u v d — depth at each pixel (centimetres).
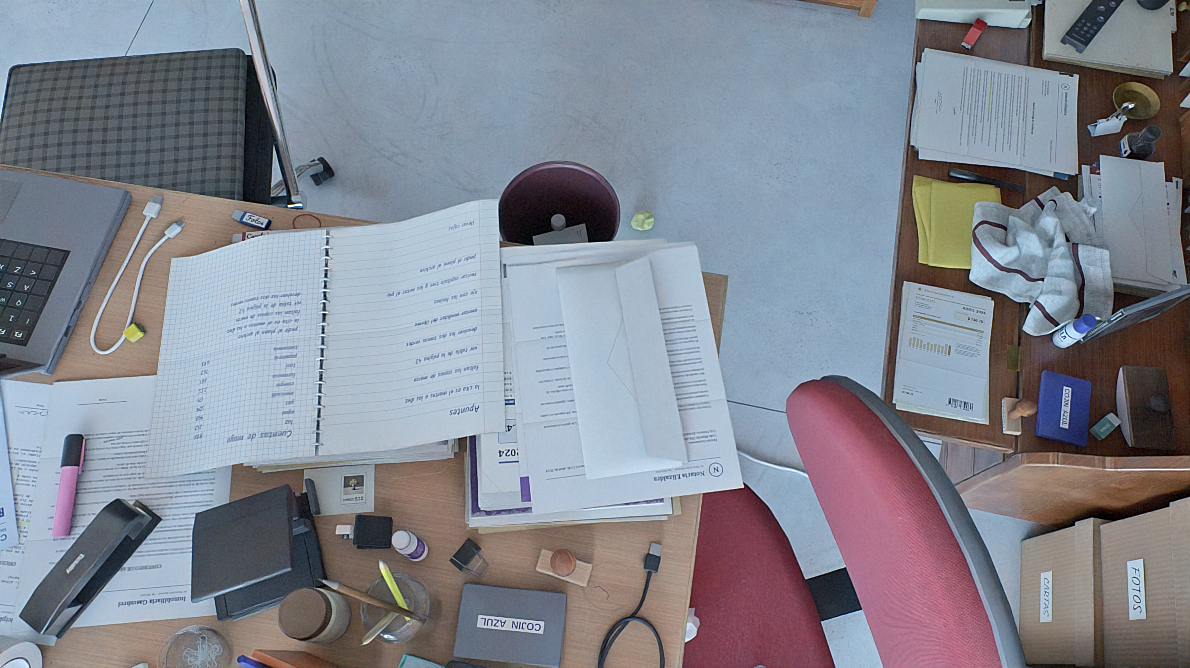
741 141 199.4
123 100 135.3
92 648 88.8
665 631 89.4
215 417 94.8
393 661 88.3
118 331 101.9
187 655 87.6
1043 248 142.7
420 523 93.5
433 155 197.9
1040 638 151.2
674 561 92.0
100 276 104.5
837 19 212.6
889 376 138.0
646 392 87.7
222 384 96.0
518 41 210.1
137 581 91.1
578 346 90.0
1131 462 123.1
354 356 94.8
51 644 88.9
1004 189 150.8
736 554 112.4
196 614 89.9
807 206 193.0
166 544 92.6
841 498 90.0
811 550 164.8
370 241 100.0
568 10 213.7
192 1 214.5
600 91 204.6
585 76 206.2
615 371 88.8
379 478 95.3
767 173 196.2
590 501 84.4
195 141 133.4
